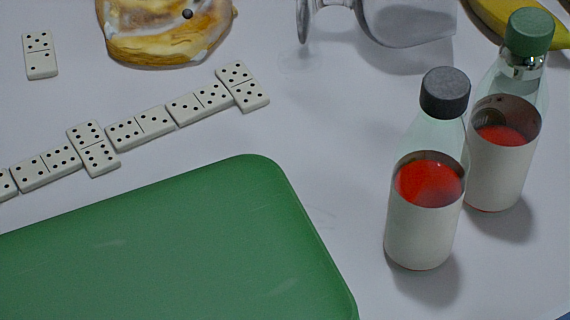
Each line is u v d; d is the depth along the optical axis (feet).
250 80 2.507
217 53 2.600
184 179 2.004
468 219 2.272
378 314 2.123
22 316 1.812
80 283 1.854
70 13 2.696
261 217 1.943
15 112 2.479
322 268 1.873
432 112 1.789
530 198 2.308
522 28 1.860
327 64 2.573
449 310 2.128
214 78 2.546
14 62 2.584
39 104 2.495
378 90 2.517
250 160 2.038
